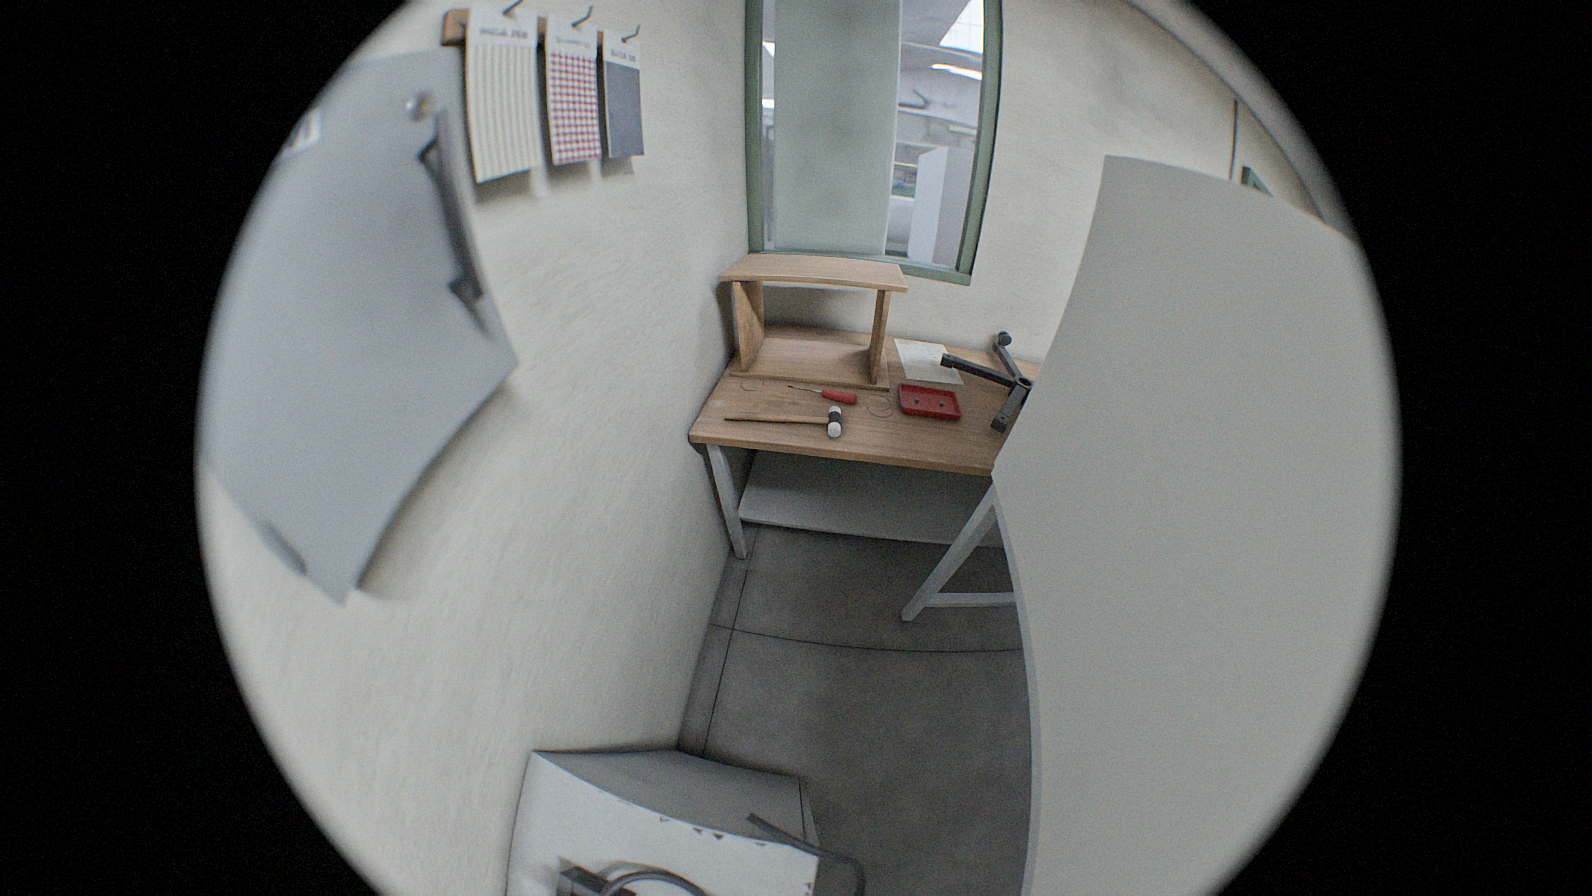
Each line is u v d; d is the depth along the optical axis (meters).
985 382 1.088
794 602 1.297
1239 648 0.080
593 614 0.520
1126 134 0.434
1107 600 0.274
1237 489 0.120
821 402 0.971
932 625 1.214
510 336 0.301
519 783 0.242
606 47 0.177
